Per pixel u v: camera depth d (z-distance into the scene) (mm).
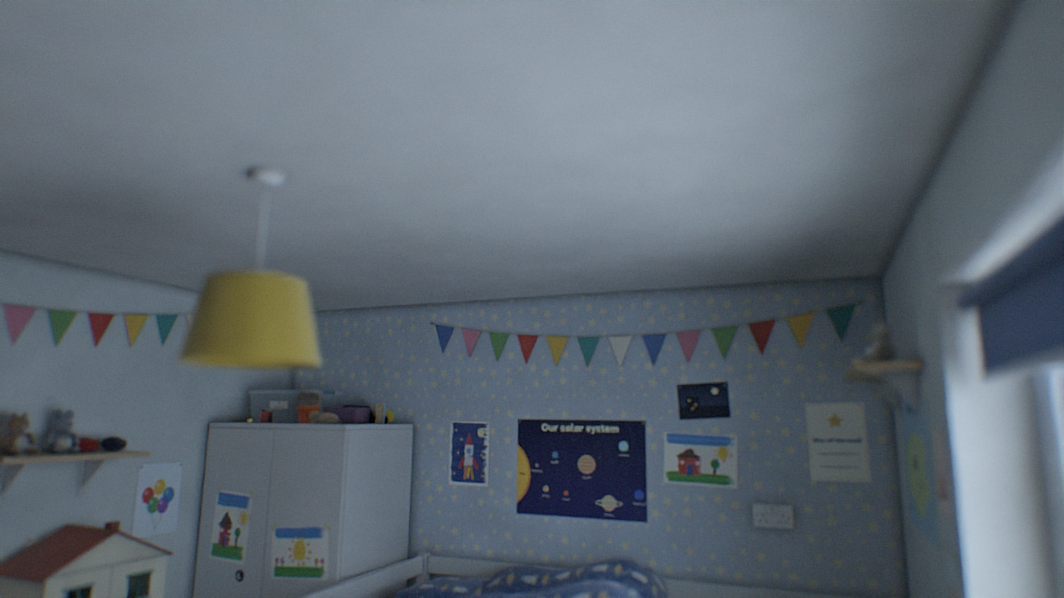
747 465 2679
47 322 2477
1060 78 769
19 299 2393
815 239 2101
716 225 1962
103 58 1076
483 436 3139
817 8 926
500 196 1726
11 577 2146
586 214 1870
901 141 1361
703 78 1119
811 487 2578
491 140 1378
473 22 967
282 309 1435
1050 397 1355
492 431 3128
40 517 2416
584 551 2870
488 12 943
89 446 2480
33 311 2430
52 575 2134
